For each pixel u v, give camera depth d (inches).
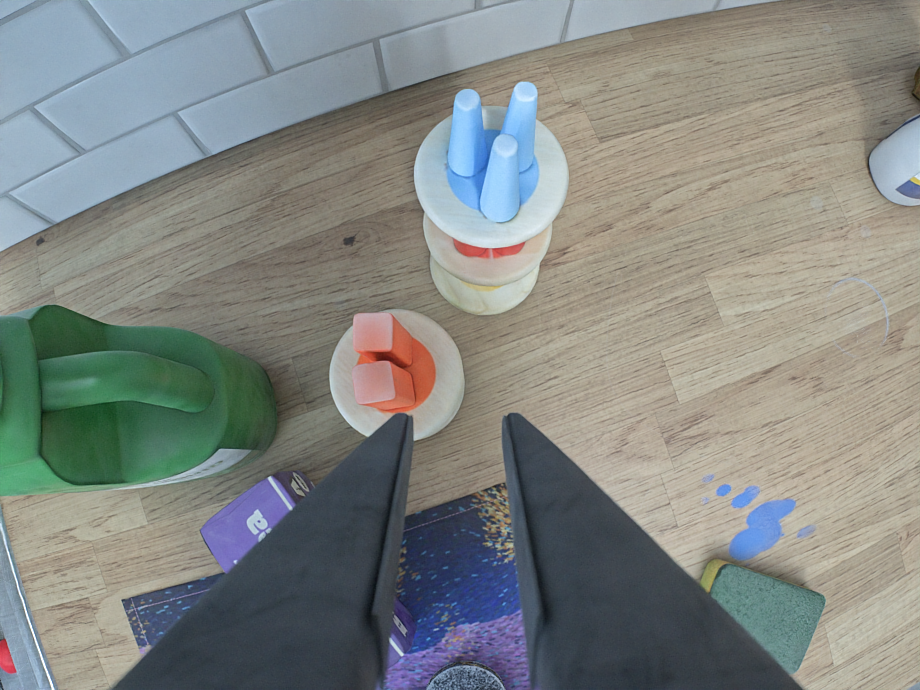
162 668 3.15
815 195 19.71
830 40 20.72
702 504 18.24
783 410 18.63
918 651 17.26
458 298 18.85
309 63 17.34
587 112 20.17
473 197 13.09
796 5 20.96
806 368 18.82
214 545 15.19
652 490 18.33
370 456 5.99
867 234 19.50
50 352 11.12
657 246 19.45
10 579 17.81
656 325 19.08
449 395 15.44
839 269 19.31
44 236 19.77
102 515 18.32
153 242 19.65
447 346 15.61
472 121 11.08
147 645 17.63
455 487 18.42
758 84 20.36
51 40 12.18
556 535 4.68
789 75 20.43
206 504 18.38
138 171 19.02
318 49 16.76
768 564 17.92
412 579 17.97
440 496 18.38
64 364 10.32
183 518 18.31
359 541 4.60
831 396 18.68
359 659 3.52
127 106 15.75
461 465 18.51
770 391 18.73
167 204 19.84
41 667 17.35
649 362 18.91
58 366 10.27
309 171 19.93
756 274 19.30
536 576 4.37
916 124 16.87
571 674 3.32
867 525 18.01
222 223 19.71
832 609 17.62
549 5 18.07
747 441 18.51
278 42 15.83
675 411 18.68
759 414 18.63
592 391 18.80
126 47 13.63
